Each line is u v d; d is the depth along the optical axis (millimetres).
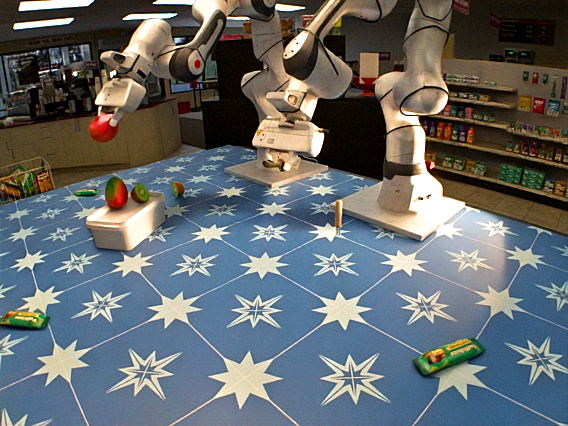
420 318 604
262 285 720
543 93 3182
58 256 841
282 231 943
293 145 826
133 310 647
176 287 718
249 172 1386
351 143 2399
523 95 3230
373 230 931
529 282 674
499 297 639
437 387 463
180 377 499
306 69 727
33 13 4763
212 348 557
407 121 949
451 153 4231
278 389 480
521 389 435
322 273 753
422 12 801
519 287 662
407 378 484
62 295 685
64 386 466
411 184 959
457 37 7297
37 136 4612
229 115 2422
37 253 856
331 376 498
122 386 477
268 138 882
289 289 704
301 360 530
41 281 732
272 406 453
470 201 3364
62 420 409
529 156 3266
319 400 459
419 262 776
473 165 3768
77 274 763
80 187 1370
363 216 982
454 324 582
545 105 3208
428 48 825
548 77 3127
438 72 826
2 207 1200
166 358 535
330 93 799
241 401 461
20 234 968
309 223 984
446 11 799
